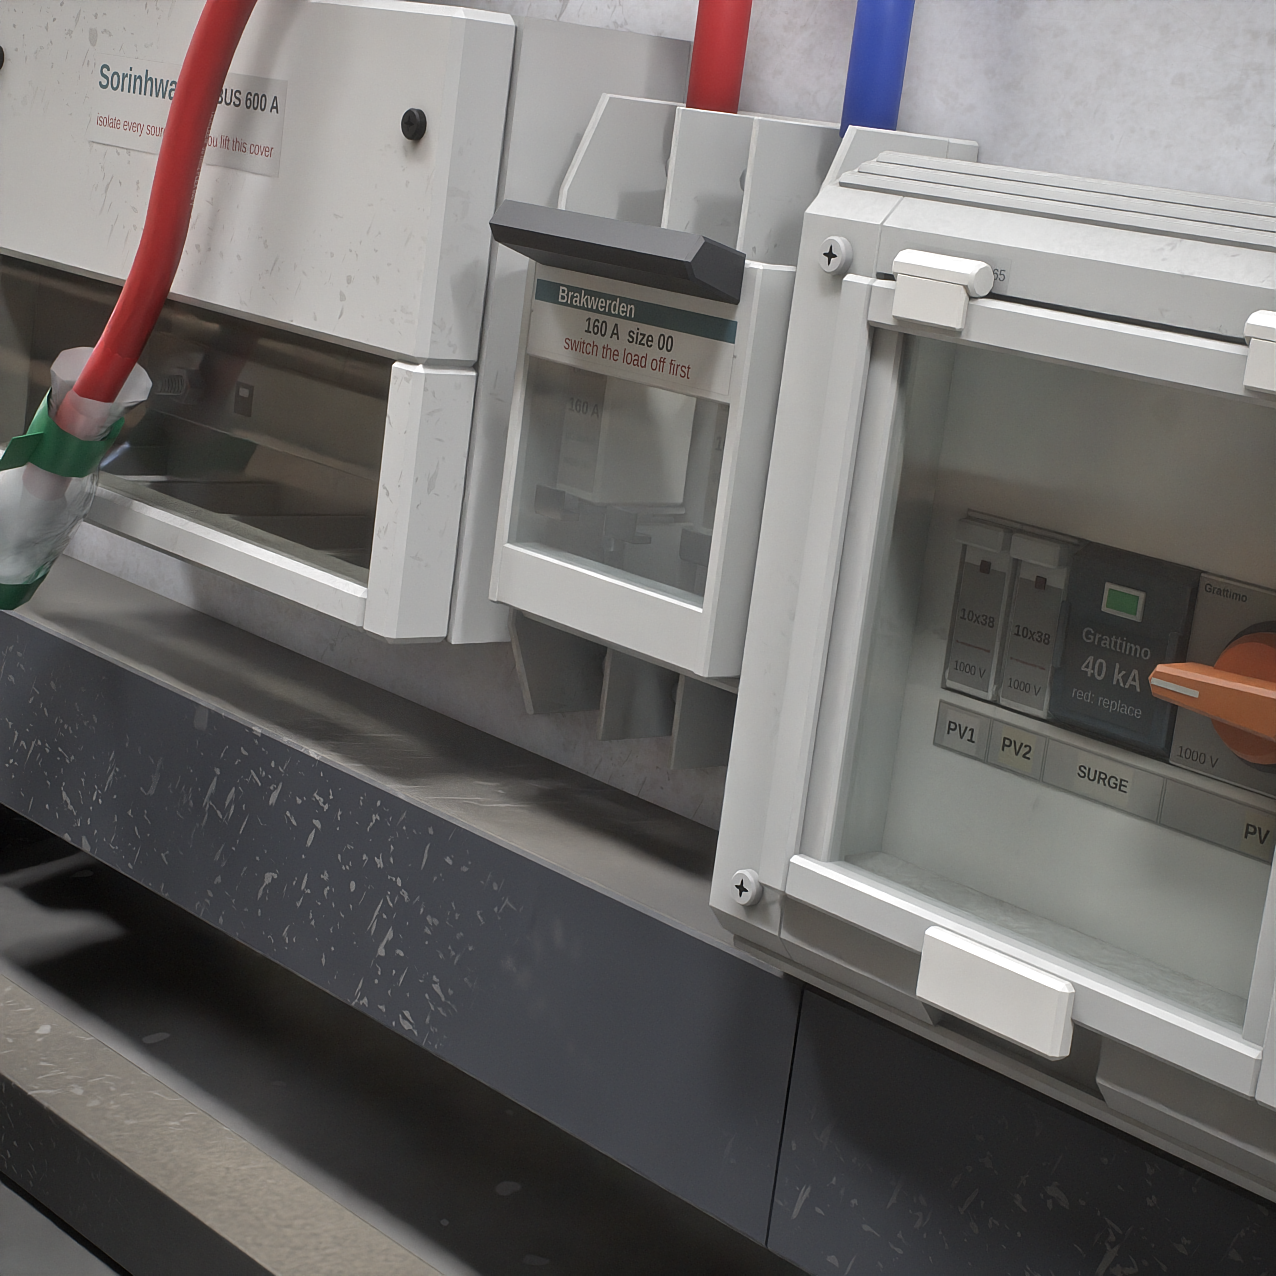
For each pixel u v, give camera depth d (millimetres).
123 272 933
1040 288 611
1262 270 569
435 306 805
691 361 745
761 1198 728
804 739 664
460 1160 968
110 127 936
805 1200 715
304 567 858
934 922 633
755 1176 730
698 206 791
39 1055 945
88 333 1056
